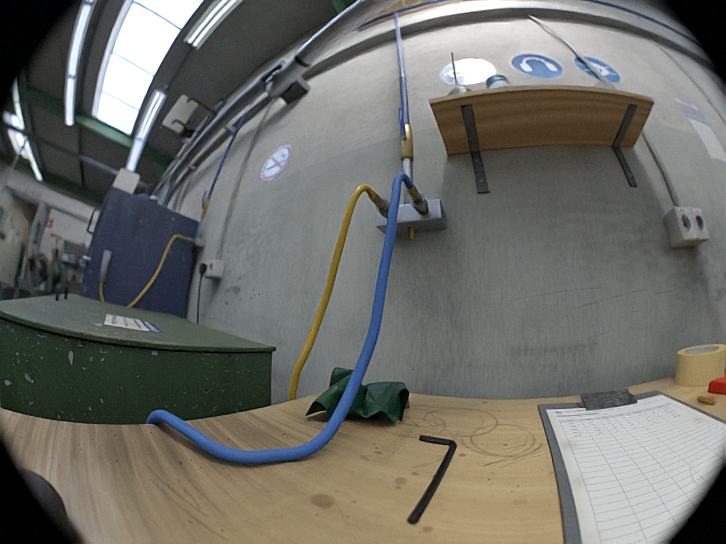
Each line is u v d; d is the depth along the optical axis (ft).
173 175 5.505
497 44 1.600
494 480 0.365
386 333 1.569
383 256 0.857
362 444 0.624
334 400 0.828
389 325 1.572
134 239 2.409
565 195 1.145
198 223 3.542
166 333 1.067
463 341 1.316
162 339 0.866
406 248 1.641
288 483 0.372
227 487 0.292
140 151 8.696
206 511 0.195
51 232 4.884
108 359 0.519
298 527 0.233
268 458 0.432
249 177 3.172
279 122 3.259
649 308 0.701
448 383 1.293
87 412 0.331
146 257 2.621
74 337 0.375
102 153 8.335
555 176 1.195
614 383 0.748
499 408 0.877
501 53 1.556
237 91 7.001
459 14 1.830
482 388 1.186
